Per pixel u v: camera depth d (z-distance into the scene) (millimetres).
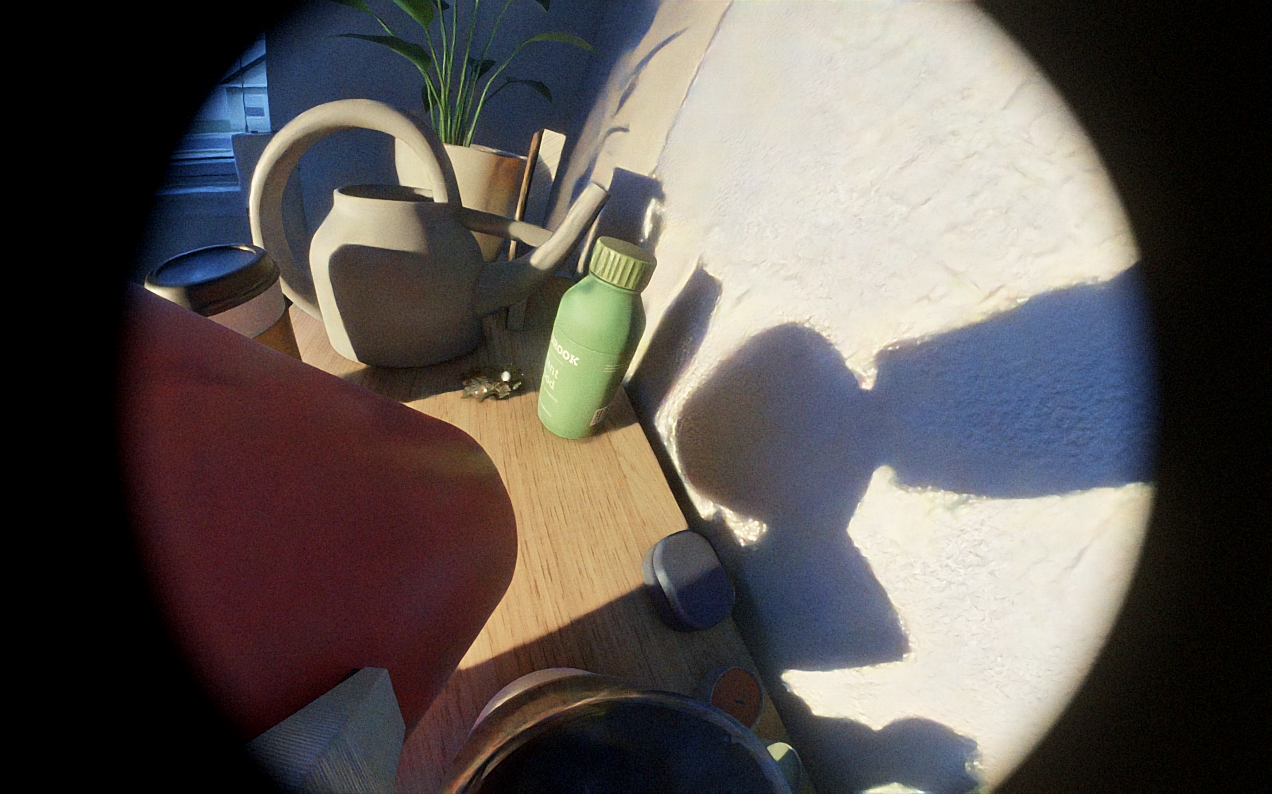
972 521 69
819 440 132
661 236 250
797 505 142
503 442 186
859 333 112
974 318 69
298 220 364
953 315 76
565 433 204
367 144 443
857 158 97
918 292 87
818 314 130
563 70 501
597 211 194
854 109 90
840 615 112
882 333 103
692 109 196
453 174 139
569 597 134
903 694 74
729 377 187
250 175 226
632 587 151
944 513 79
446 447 61
